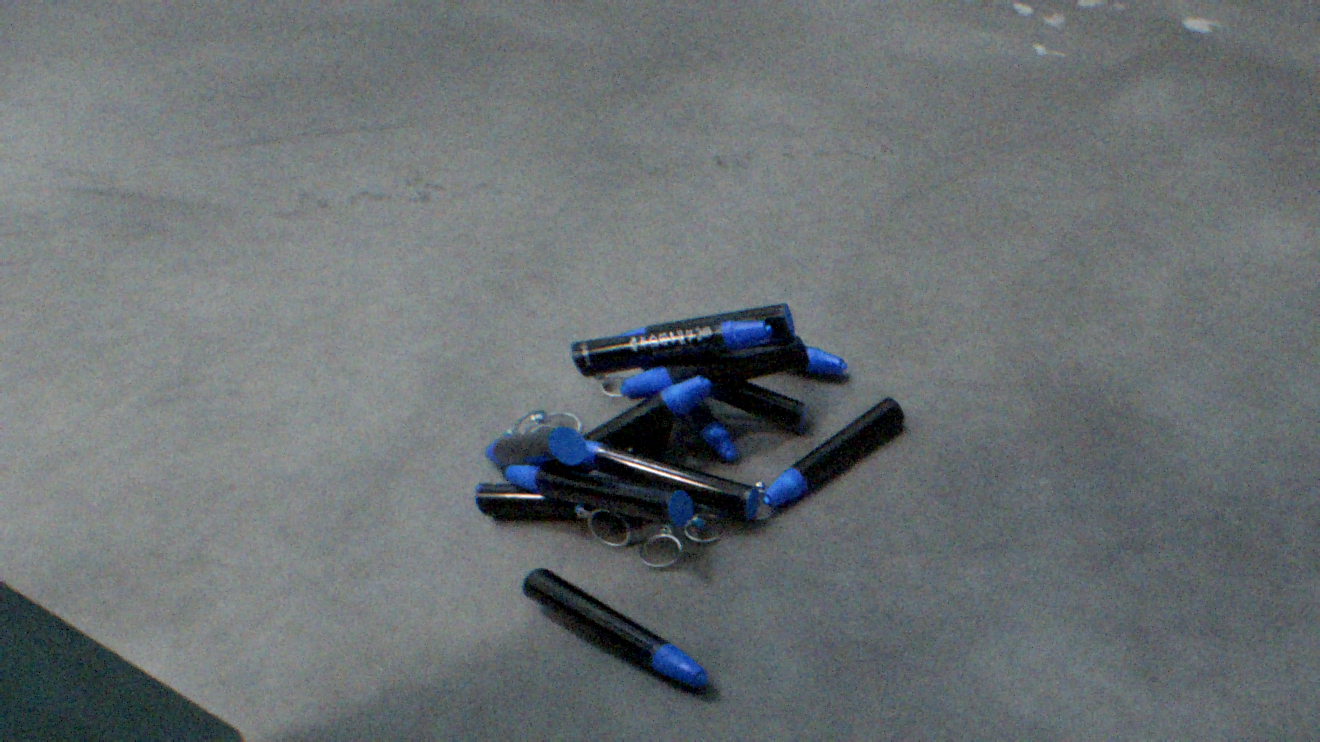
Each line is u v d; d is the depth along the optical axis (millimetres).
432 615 339
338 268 479
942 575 372
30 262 461
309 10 695
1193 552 392
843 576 368
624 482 343
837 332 477
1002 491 408
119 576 340
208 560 348
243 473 379
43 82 586
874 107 661
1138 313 511
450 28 694
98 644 243
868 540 382
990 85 704
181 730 253
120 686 238
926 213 566
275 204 514
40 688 204
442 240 504
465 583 350
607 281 490
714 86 663
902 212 565
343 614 337
